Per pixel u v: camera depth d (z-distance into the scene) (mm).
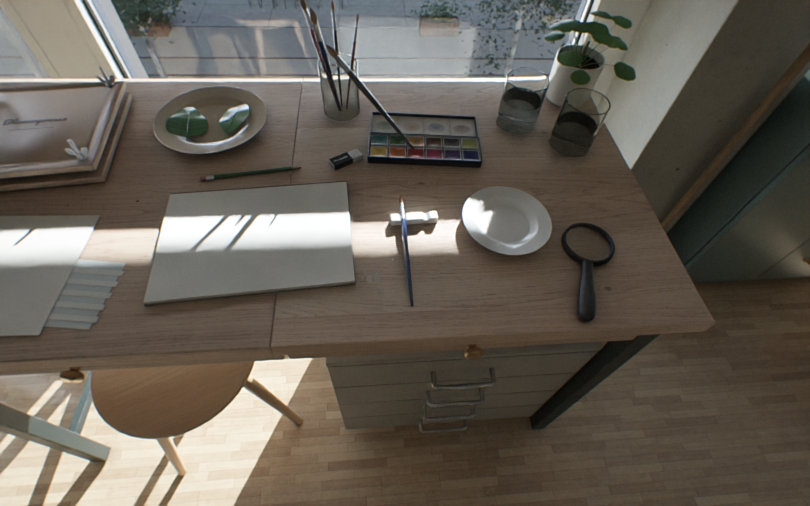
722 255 1382
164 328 584
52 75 1134
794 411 1323
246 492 1124
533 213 725
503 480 1170
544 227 704
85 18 1031
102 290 613
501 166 811
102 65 1123
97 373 847
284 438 1206
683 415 1299
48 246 651
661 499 1161
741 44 926
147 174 754
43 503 1088
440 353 792
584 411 1292
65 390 1255
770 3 857
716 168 1180
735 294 1573
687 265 1439
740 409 1319
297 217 701
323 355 681
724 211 1278
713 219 1321
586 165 824
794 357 1433
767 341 1464
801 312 1540
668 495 1168
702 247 1370
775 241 1338
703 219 1360
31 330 570
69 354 556
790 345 1459
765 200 1162
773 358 1427
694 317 635
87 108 787
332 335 590
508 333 605
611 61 1234
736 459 1232
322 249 665
